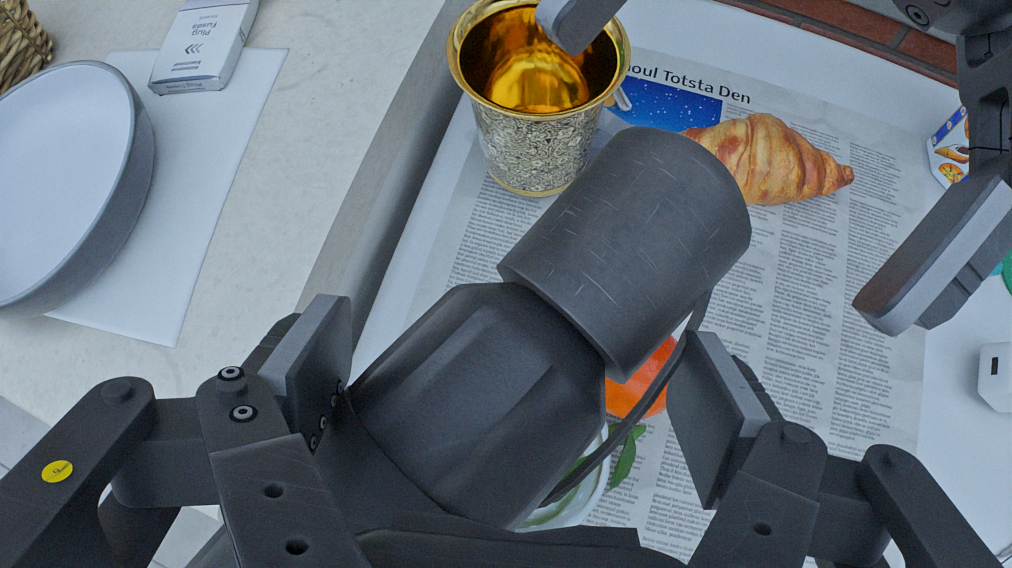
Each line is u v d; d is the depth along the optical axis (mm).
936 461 300
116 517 78
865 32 531
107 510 79
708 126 383
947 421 308
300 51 337
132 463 77
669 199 119
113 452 68
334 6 351
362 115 318
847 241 351
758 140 332
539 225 130
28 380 265
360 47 336
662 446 310
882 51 546
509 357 111
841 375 321
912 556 67
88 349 272
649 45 409
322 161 307
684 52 407
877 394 316
